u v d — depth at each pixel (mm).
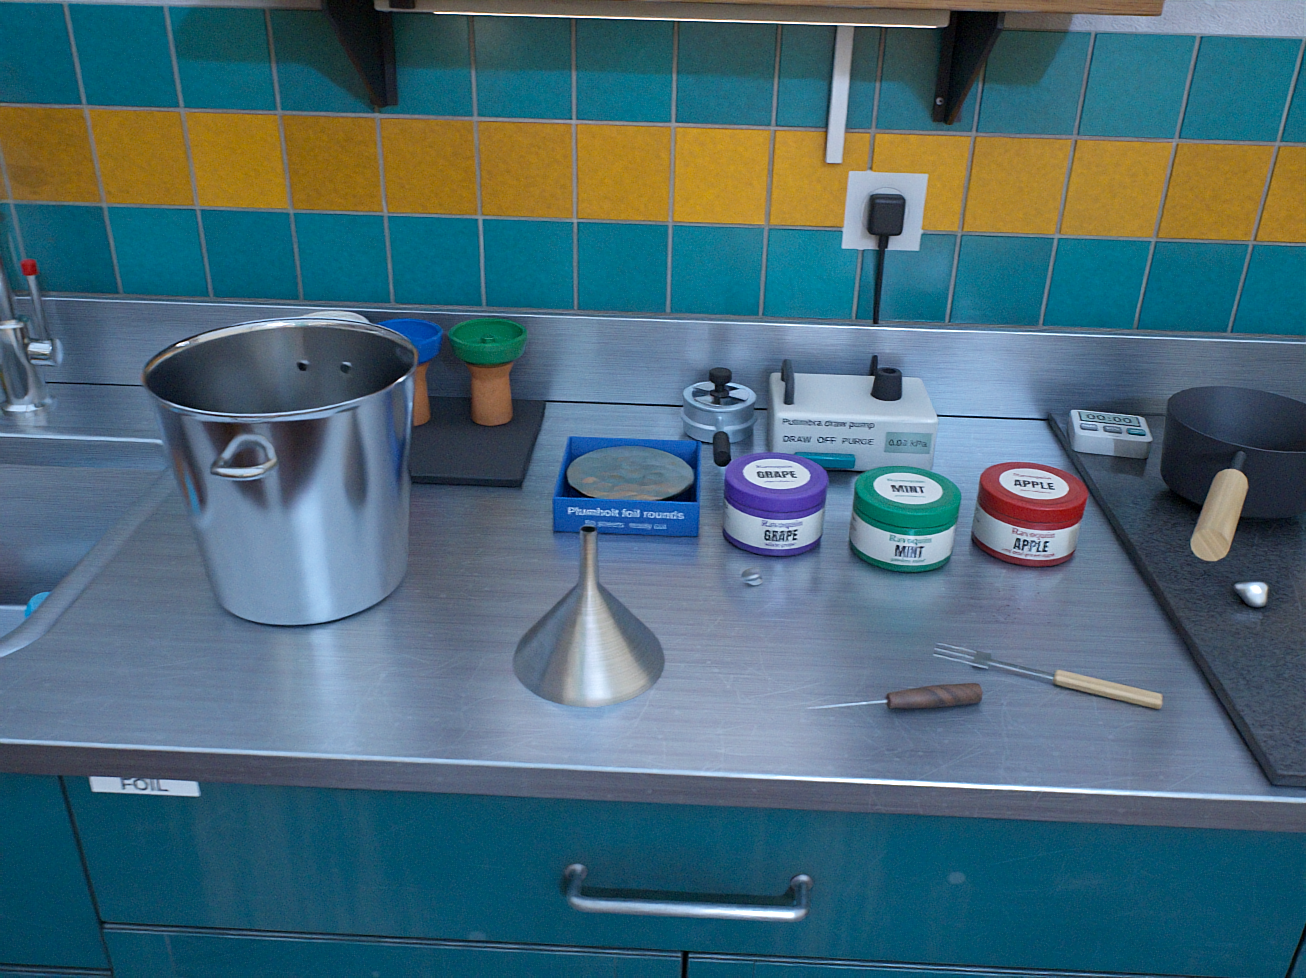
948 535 997
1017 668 875
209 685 842
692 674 867
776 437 1153
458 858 836
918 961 865
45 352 1215
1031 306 1251
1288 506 1037
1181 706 846
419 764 778
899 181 1196
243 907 868
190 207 1242
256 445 814
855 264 1238
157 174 1225
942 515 979
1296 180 1180
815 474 1031
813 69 1151
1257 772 784
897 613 945
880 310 1260
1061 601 966
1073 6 928
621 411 1288
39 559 1266
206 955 889
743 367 1280
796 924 852
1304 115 1151
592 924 861
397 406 869
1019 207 1204
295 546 865
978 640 914
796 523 1006
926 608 953
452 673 861
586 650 834
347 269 1264
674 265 1247
